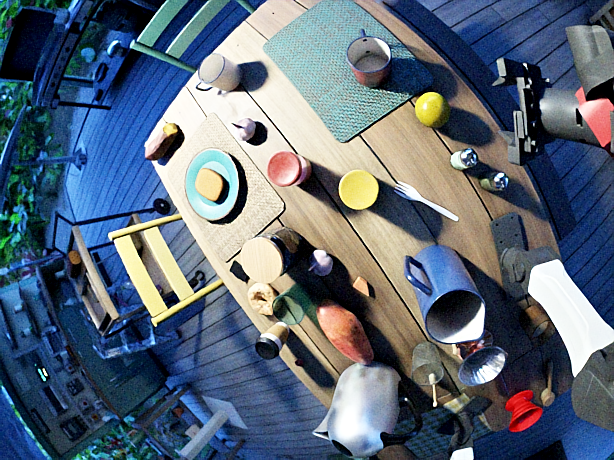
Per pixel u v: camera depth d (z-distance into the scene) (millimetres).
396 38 400
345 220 529
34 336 1391
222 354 1845
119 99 1794
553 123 140
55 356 1508
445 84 394
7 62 608
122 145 1852
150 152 630
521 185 375
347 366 599
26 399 873
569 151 735
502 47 761
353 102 468
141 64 1617
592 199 704
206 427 1820
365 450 345
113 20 1115
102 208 2168
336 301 573
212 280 1693
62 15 647
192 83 601
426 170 449
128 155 1832
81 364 1513
